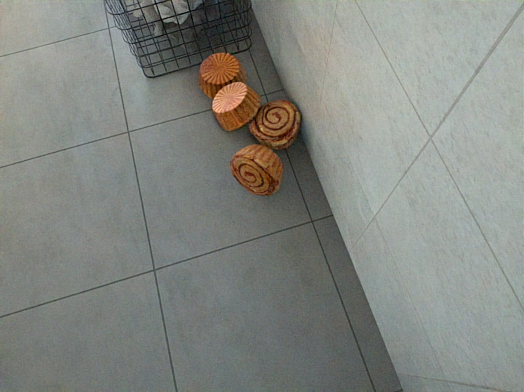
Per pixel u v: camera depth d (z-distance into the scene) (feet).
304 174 2.457
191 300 2.184
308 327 2.103
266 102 2.682
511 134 0.749
